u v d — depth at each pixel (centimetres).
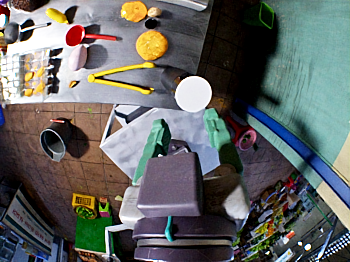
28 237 92.4
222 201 7.5
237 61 129.5
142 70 40.0
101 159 146.6
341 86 39.0
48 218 181.6
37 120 100.0
